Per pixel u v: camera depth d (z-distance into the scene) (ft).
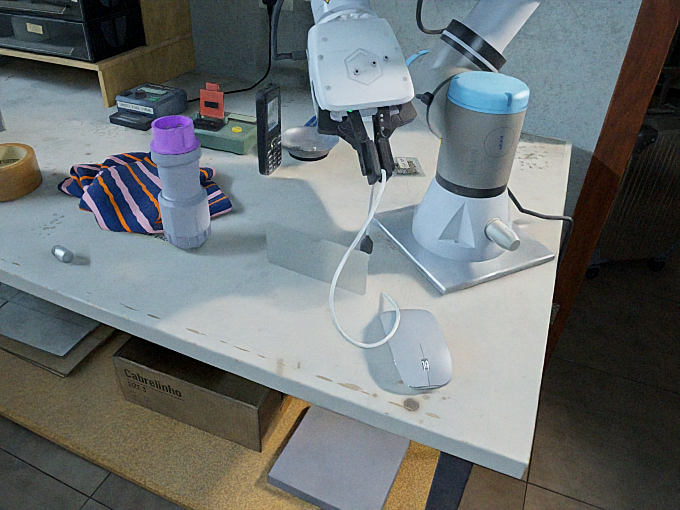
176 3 3.802
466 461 1.709
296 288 2.046
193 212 2.094
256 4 3.738
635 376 4.962
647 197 5.557
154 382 3.512
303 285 2.062
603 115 3.221
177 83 3.912
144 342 3.834
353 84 1.757
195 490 3.273
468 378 1.709
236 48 3.991
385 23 1.831
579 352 5.203
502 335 1.874
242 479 3.348
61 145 3.004
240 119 3.077
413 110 1.860
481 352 1.804
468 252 2.133
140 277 2.066
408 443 3.499
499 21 2.123
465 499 3.926
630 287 6.071
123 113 3.274
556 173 2.925
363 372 1.716
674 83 11.555
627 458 4.234
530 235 2.339
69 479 3.931
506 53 3.259
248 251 2.230
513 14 2.112
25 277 2.039
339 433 3.542
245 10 3.795
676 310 5.763
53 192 2.572
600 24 2.968
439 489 1.850
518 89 1.882
